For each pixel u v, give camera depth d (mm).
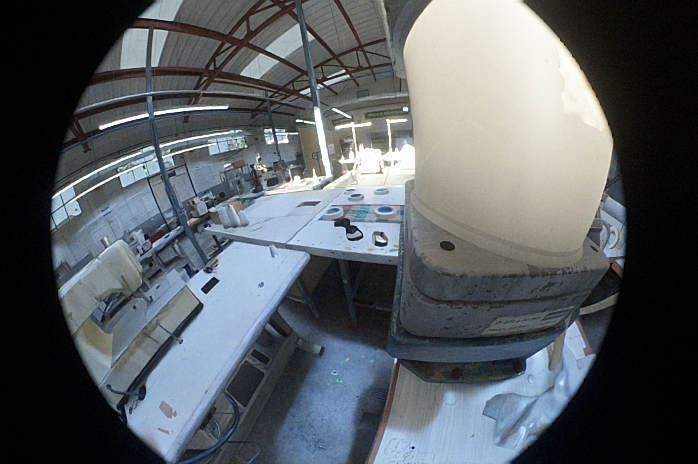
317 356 771
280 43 2313
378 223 641
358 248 511
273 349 651
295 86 5237
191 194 2638
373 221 662
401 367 188
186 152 3535
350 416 417
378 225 626
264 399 392
